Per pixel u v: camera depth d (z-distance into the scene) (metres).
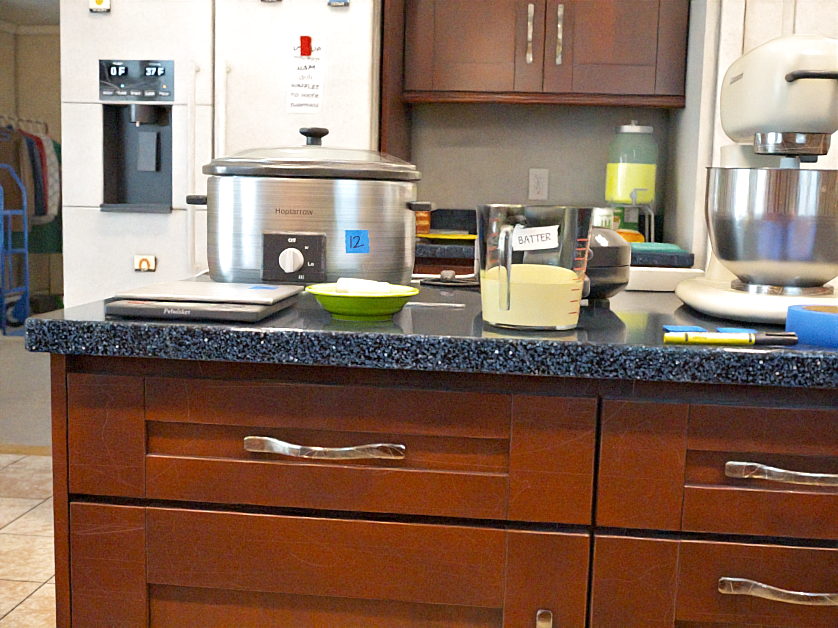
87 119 2.795
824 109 1.156
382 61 2.911
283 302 1.187
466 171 3.507
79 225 2.835
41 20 8.121
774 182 1.157
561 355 1.015
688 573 1.054
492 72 3.137
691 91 2.985
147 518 1.111
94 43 2.767
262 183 1.309
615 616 1.068
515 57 3.123
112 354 1.066
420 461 1.078
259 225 1.317
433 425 1.063
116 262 2.837
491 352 1.022
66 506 1.121
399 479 1.075
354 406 1.070
